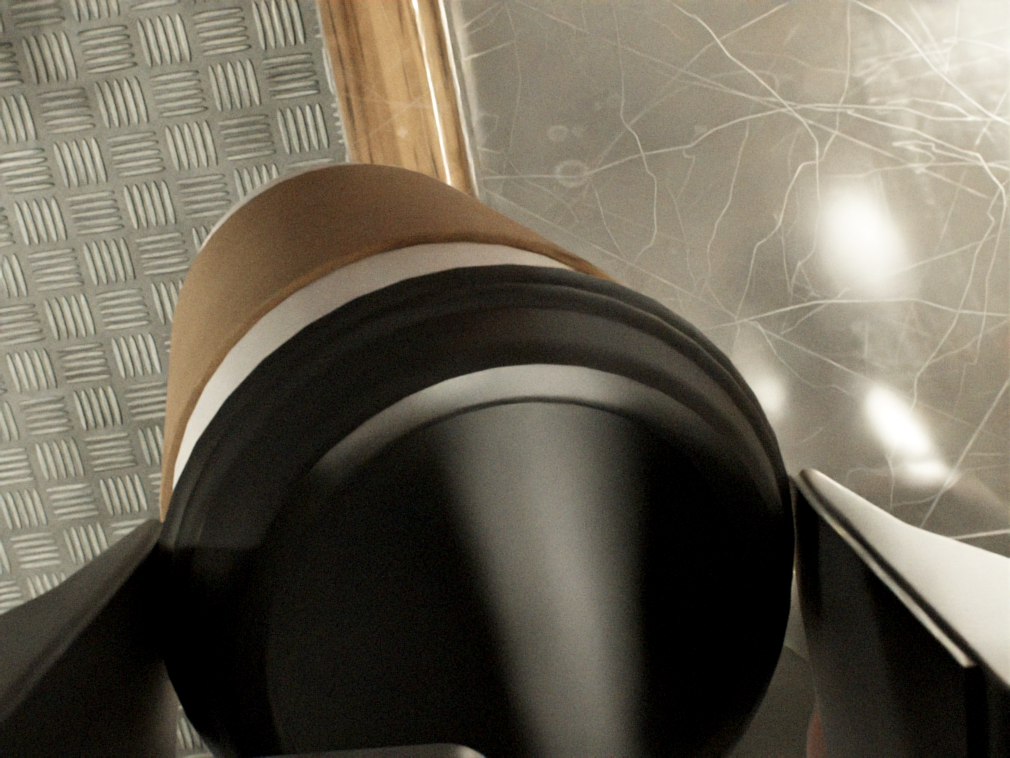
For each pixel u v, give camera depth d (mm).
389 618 203
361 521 199
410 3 331
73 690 183
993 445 403
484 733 210
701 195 377
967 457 405
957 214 379
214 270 259
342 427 195
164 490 229
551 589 207
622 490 206
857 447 403
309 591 200
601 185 376
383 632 203
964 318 389
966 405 399
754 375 395
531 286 205
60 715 178
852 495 211
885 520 200
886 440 403
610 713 213
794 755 441
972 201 378
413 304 202
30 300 1403
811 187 376
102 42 1313
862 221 379
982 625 166
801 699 434
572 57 363
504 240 228
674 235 381
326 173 274
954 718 162
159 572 209
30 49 1315
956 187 376
